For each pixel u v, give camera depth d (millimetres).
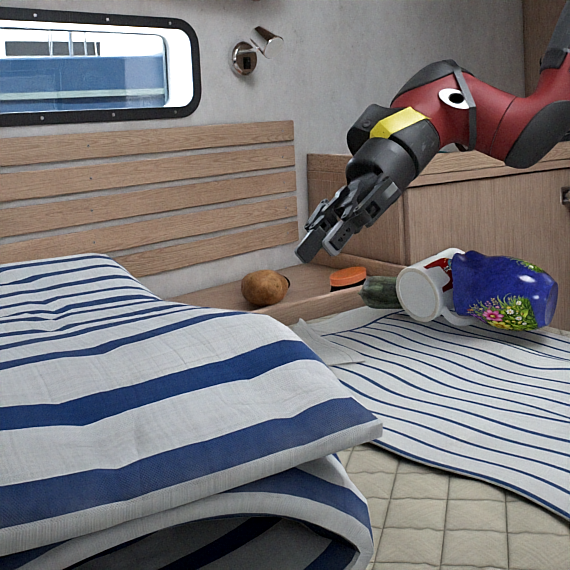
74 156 1391
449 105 1022
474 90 1044
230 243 1665
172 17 1559
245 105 1706
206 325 516
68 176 1383
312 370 490
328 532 455
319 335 1191
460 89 1046
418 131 1003
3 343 527
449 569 593
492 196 1716
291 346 497
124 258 1469
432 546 622
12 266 849
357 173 989
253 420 444
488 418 852
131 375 465
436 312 1152
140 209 1496
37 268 840
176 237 1559
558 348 1077
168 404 448
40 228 1344
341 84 1945
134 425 435
